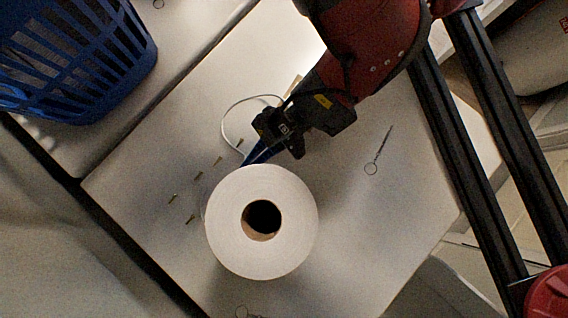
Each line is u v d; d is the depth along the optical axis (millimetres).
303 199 224
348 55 217
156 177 461
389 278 433
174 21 503
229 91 482
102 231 555
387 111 473
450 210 447
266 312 428
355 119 318
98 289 424
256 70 487
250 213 288
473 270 1046
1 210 409
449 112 434
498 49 1380
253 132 470
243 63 489
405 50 225
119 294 448
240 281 435
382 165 459
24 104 335
